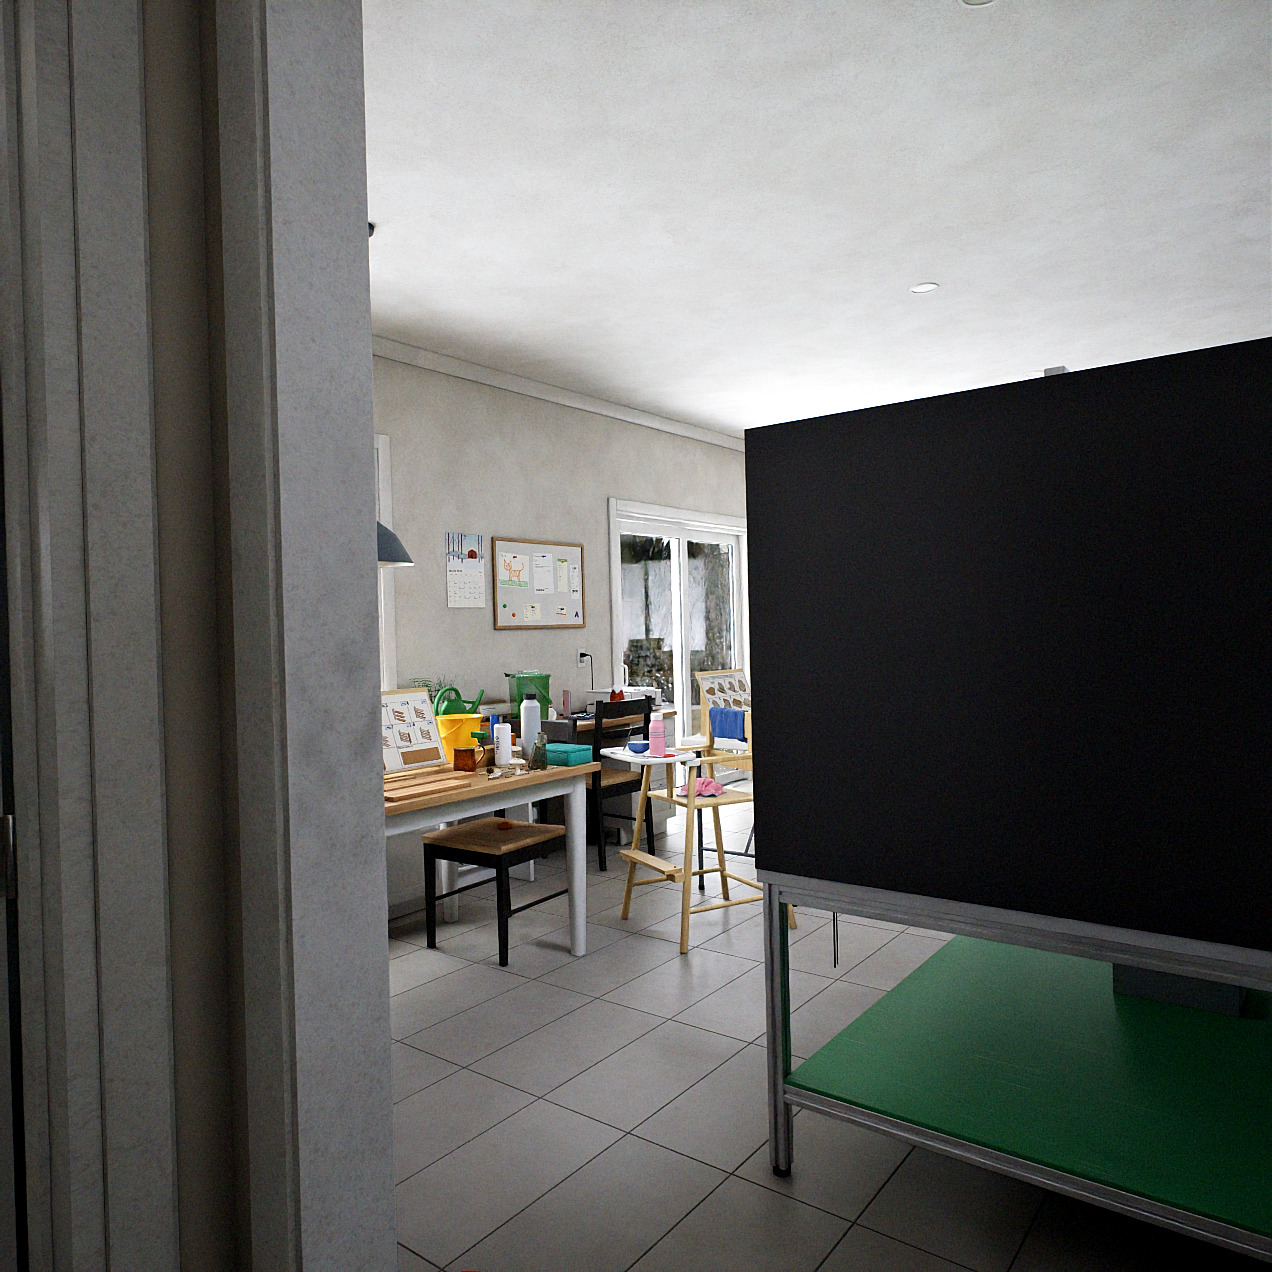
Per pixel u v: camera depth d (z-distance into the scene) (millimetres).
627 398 5872
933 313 4394
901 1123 1947
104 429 965
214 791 1067
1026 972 2717
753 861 4979
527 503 5419
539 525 5498
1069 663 1711
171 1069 1010
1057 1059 2178
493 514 5201
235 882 1059
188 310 1051
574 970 3455
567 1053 2780
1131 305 4352
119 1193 966
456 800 3045
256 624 994
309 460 1012
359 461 1063
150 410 1001
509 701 5279
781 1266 1835
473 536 5074
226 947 1074
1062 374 1707
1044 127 2751
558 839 3789
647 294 4047
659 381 5485
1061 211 3324
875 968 3398
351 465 1055
